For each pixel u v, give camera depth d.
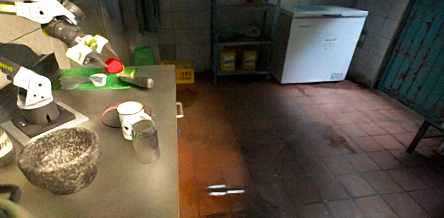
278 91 2.818
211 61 3.194
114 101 0.924
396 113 2.420
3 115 0.807
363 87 2.940
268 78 3.026
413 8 2.372
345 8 2.749
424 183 1.628
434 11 2.182
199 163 1.767
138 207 0.519
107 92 0.989
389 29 2.596
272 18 3.039
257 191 1.552
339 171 1.715
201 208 1.437
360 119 2.314
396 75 2.621
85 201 0.530
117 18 2.566
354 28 2.645
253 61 2.971
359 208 1.454
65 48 1.329
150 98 0.948
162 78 1.120
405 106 2.545
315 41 2.662
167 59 3.132
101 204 0.524
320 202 1.488
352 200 1.501
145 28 2.878
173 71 1.197
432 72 2.248
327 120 2.290
